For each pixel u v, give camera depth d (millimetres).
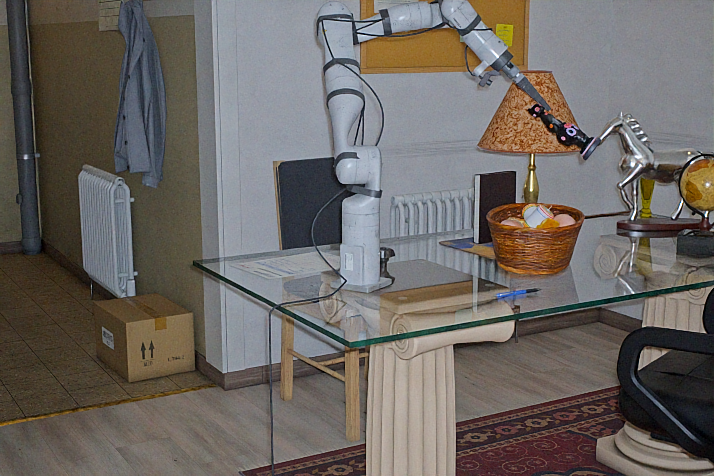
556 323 4782
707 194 2927
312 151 4000
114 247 4744
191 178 4097
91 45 5178
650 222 3203
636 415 2423
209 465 3279
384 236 4235
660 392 2396
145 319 4073
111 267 4803
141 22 4194
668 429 2330
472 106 4348
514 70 2585
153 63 4267
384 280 2475
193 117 4009
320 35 2598
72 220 5889
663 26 4394
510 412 3719
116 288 4782
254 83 3830
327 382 4069
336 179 3815
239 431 3563
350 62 2498
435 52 4197
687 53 4294
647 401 2351
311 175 3755
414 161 4247
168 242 4427
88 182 5008
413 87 4184
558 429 3555
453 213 4392
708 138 4241
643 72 4521
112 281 4816
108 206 4746
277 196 3721
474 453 3352
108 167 5128
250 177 3886
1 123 6412
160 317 4100
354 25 2602
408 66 4143
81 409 3773
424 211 4315
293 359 4115
